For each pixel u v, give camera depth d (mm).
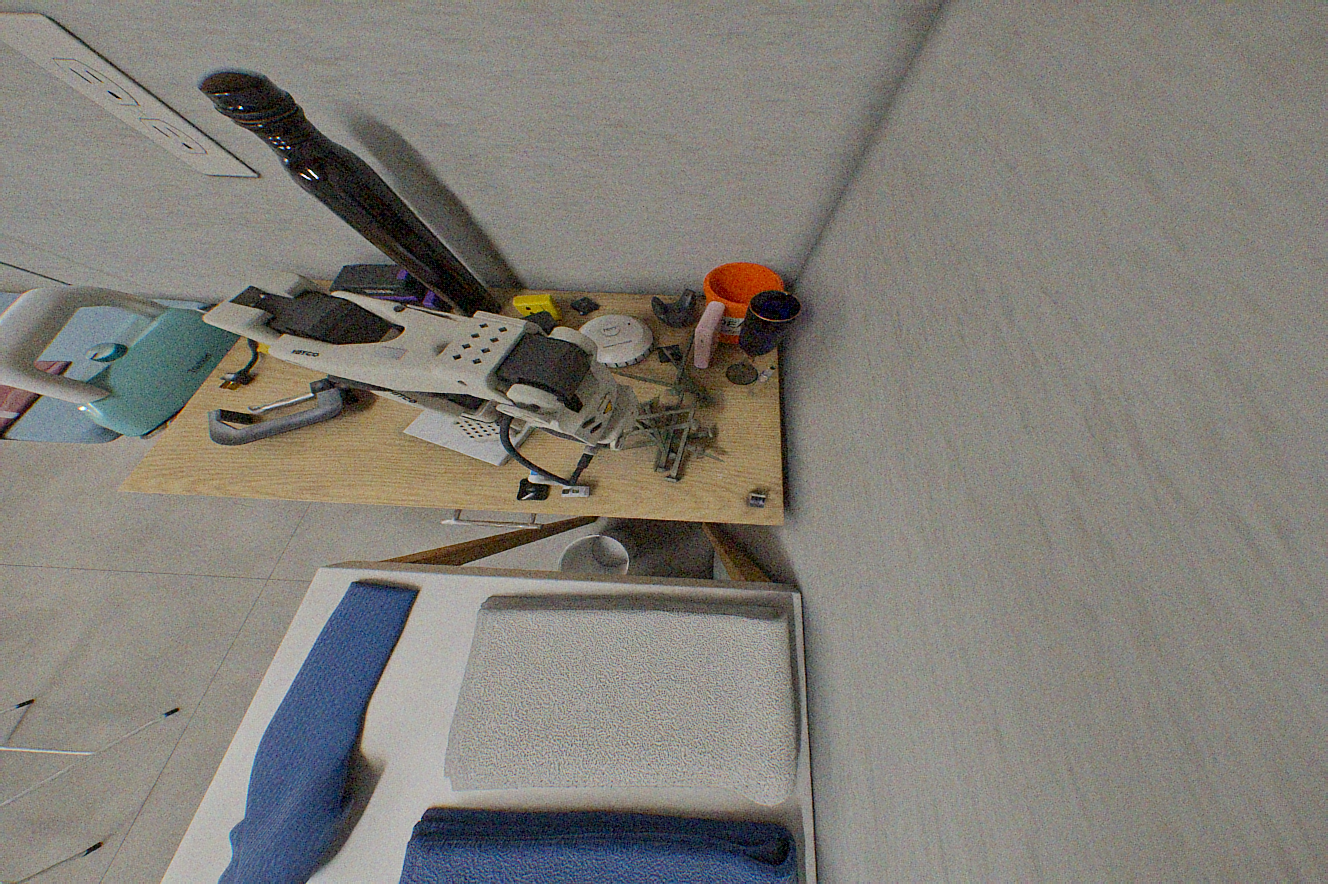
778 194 316
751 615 289
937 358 169
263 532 1153
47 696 960
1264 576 70
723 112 251
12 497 1194
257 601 1066
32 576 1089
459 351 120
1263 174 74
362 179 261
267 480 357
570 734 257
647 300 471
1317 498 65
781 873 218
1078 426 105
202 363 429
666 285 463
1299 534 66
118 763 902
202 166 314
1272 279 72
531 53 222
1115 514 95
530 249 406
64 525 1156
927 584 163
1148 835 83
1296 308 69
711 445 380
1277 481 69
